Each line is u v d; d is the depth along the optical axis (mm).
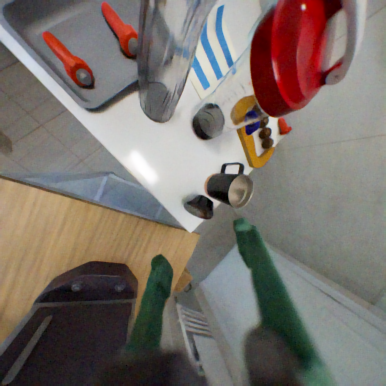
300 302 993
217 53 259
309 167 502
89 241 267
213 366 757
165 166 272
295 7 74
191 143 286
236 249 1747
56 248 242
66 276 243
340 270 797
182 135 272
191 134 280
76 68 153
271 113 127
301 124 420
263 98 114
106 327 201
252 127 301
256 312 1115
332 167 436
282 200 776
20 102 632
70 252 255
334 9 72
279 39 85
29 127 669
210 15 234
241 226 104
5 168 663
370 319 743
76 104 184
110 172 841
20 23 137
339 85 298
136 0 182
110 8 159
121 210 301
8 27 126
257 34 95
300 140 458
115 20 163
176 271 401
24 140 672
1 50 565
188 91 254
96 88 188
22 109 641
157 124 244
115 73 194
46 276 244
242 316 1153
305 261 1094
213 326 1221
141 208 1076
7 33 140
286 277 1173
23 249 219
